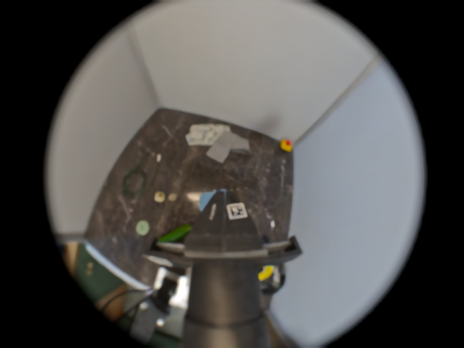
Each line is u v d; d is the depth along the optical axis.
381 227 0.119
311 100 0.385
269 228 0.475
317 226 0.331
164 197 0.425
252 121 0.629
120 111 0.364
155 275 0.301
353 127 0.257
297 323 0.164
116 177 0.411
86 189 0.275
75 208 0.212
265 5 0.111
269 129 0.648
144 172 0.455
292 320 0.187
